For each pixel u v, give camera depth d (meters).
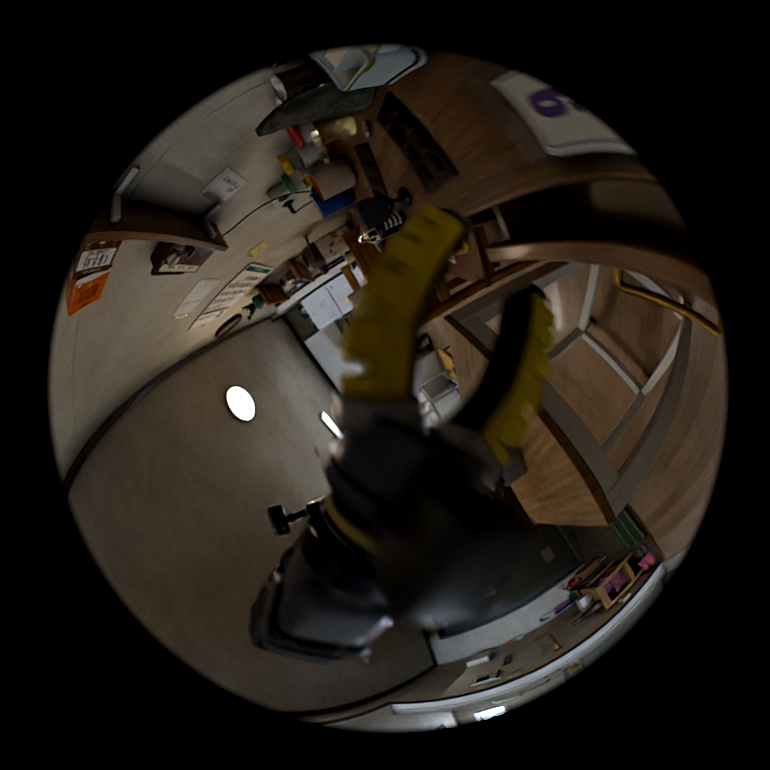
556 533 1.890
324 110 0.074
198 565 0.514
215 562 0.629
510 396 0.068
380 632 1.135
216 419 1.300
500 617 1.291
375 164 0.201
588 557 1.123
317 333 3.885
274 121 0.063
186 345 0.971
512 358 0.072
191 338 0.962
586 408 0.949
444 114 0.061
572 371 0.971
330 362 4.183
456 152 0.096
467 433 0.063
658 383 0.349
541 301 0.072
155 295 0.331
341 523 0.051
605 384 0.721
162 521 0.481
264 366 2.405
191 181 0.127
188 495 0.750
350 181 0.290
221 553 0.711
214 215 0.290
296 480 1.866
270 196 0.367
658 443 0.112
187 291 0.506
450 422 0.078
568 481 0.204
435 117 0.069
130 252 0.120
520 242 0.136
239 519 1.011
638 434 0.524
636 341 0.429
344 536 0.050
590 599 0.440
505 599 1.555
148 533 0.349
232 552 0.785
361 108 0.090
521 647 0.585
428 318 0.752
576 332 0.657
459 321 0.375
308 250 0.913
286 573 0.061
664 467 0.308
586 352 0.790
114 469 0.317
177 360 1.013
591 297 0.506
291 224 0.682
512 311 0.081
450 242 0.060
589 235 0.077
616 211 0.059
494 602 1.598
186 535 0.576
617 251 0.053
